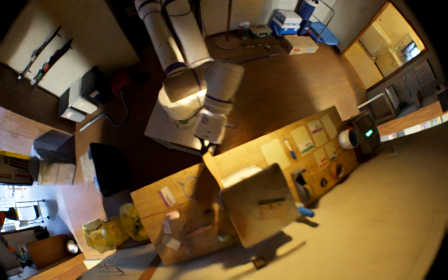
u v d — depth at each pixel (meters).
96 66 1.280
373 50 1.693
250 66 1.732
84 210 1.460
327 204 0.661
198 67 0.486
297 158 0.810
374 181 0.501
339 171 0.788
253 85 1.691
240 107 1.648
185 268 0.657
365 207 0.406
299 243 0.500
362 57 1.917
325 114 0.852
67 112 1.269
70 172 1.429
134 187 1.521
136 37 1.837
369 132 0.739
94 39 0.949
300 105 1.665
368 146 0.700
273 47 1.796
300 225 0.633
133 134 1.601
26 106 0.624
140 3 0.383
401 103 0.946
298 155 0.812
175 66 0.471
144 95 1.669
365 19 0.802
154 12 0.414
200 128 0.534
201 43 0.595
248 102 1.658
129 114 1.624
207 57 0.630
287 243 0.548
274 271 0.411
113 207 1.482
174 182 0.789
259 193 0.522
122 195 1.505
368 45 1.756
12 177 0.853
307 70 1.751
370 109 1.706
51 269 0.605
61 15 0.367
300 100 1.675
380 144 0.805
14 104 0.410
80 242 1.382
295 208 0.513
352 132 0.733
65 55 0.830
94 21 0.742
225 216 0.766
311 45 1.650
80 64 1.108
